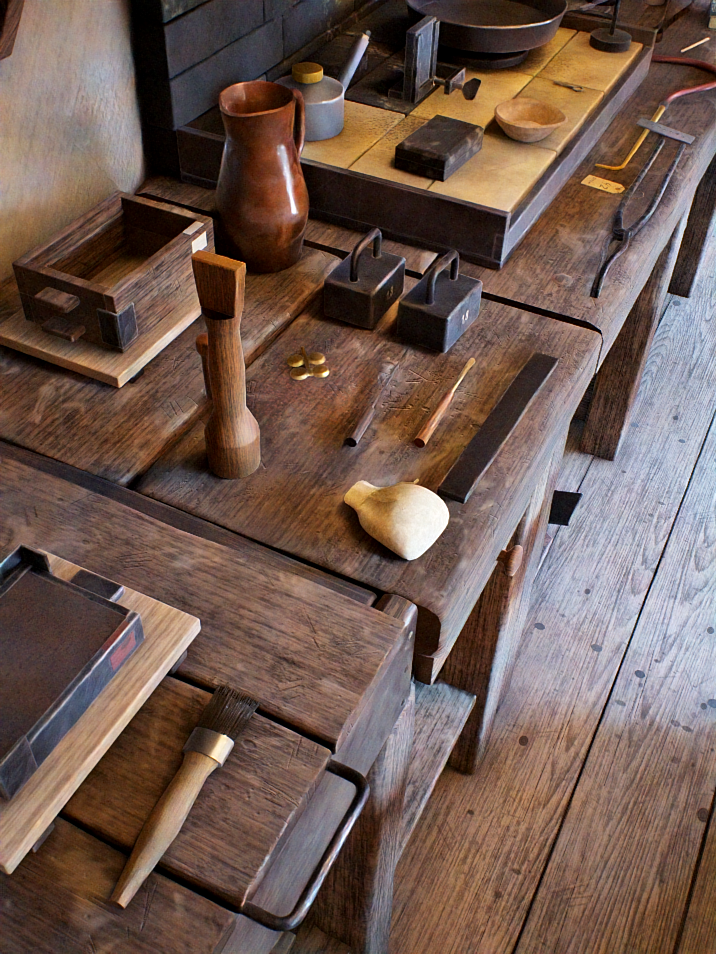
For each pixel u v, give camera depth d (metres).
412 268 1.163
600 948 1.436
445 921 1.455
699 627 1.867
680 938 1.452
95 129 1.195
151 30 1.176
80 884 0.603
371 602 0.802
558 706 1.730
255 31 1.343
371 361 1.030
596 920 1.465
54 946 0.576
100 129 1.203
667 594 1.923
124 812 0.637
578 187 1.322
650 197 1.309
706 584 1.945
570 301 1.124
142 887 0.603
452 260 1.045
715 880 1.515
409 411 0.974
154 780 0.654
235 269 0.754
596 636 1.843
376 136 1.296
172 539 0.809
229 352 0.810
